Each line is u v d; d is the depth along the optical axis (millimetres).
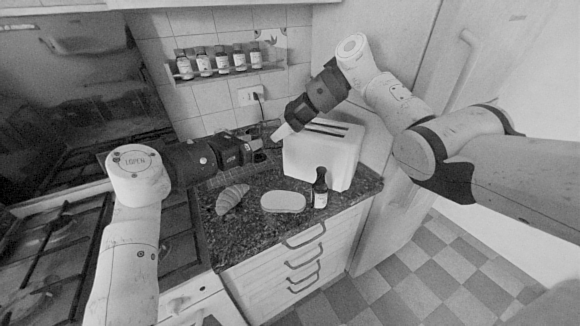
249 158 422
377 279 1269
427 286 1225
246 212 621
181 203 682
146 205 335
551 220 165
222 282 593
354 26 640
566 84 847
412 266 1324
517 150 192
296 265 816
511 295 1165
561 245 1015
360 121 752
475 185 221
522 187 179
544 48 869
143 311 224
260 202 633
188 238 611
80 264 555
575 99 839
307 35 896
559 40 827
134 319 214
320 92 435
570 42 804
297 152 660
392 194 766
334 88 428
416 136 256
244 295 739
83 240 587
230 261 506
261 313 936
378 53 595
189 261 553
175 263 549
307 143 621
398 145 295
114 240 246
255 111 978
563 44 821
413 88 548
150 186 295
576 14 771
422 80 509
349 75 413
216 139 429
